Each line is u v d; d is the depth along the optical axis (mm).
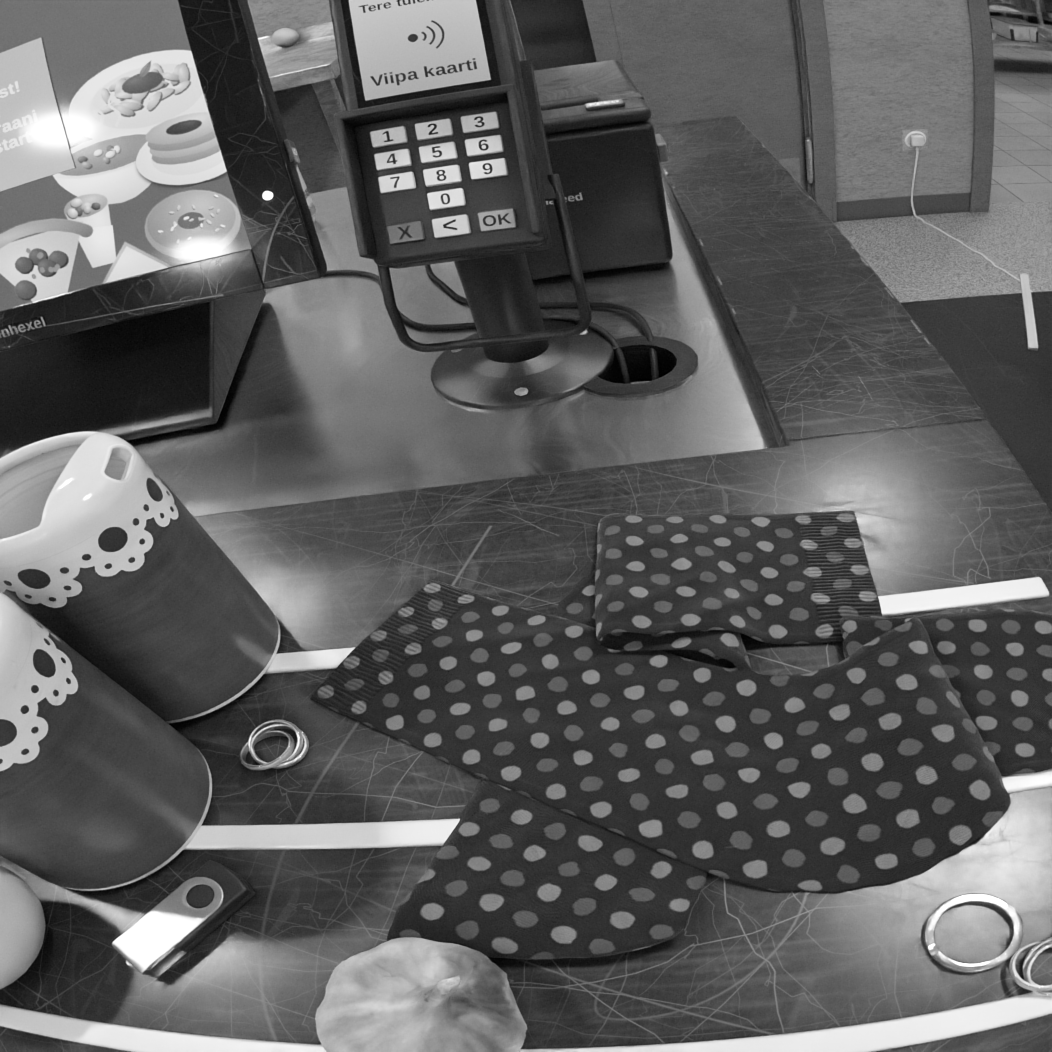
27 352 577
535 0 1938
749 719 287
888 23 1917
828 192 2378
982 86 2036
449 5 350
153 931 256
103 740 253
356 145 379
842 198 2404
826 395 421
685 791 269
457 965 212
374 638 348
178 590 299
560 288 598
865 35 1958
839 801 256
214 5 392
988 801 239
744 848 253
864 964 219
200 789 298
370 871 273
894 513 352
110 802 256
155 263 463
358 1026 194
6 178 438
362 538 402
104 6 391
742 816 260
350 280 676
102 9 392
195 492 489
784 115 2199
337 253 728
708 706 294
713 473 392
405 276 662
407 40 359
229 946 258
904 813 247
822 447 392
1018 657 285
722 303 518
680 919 230
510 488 410
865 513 356
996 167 2662
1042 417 416
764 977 223
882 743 260
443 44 357
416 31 356
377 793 296
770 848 251
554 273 599
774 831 255
